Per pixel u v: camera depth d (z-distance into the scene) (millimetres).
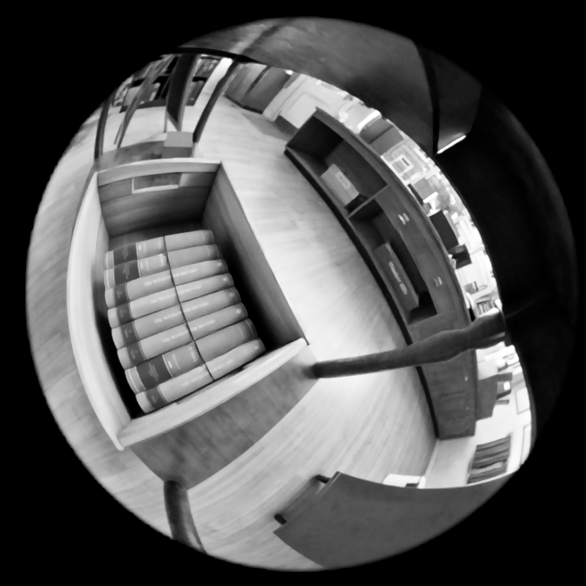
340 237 1218
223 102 1313
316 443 499
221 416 252
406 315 1281
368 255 1291
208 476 163
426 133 92
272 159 1142
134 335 125
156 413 101
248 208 756
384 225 1637
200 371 163
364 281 1180
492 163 71
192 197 283
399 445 776
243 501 235
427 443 1070
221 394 130
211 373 169
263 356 212
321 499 262
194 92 632
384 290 1307
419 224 920
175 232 315
